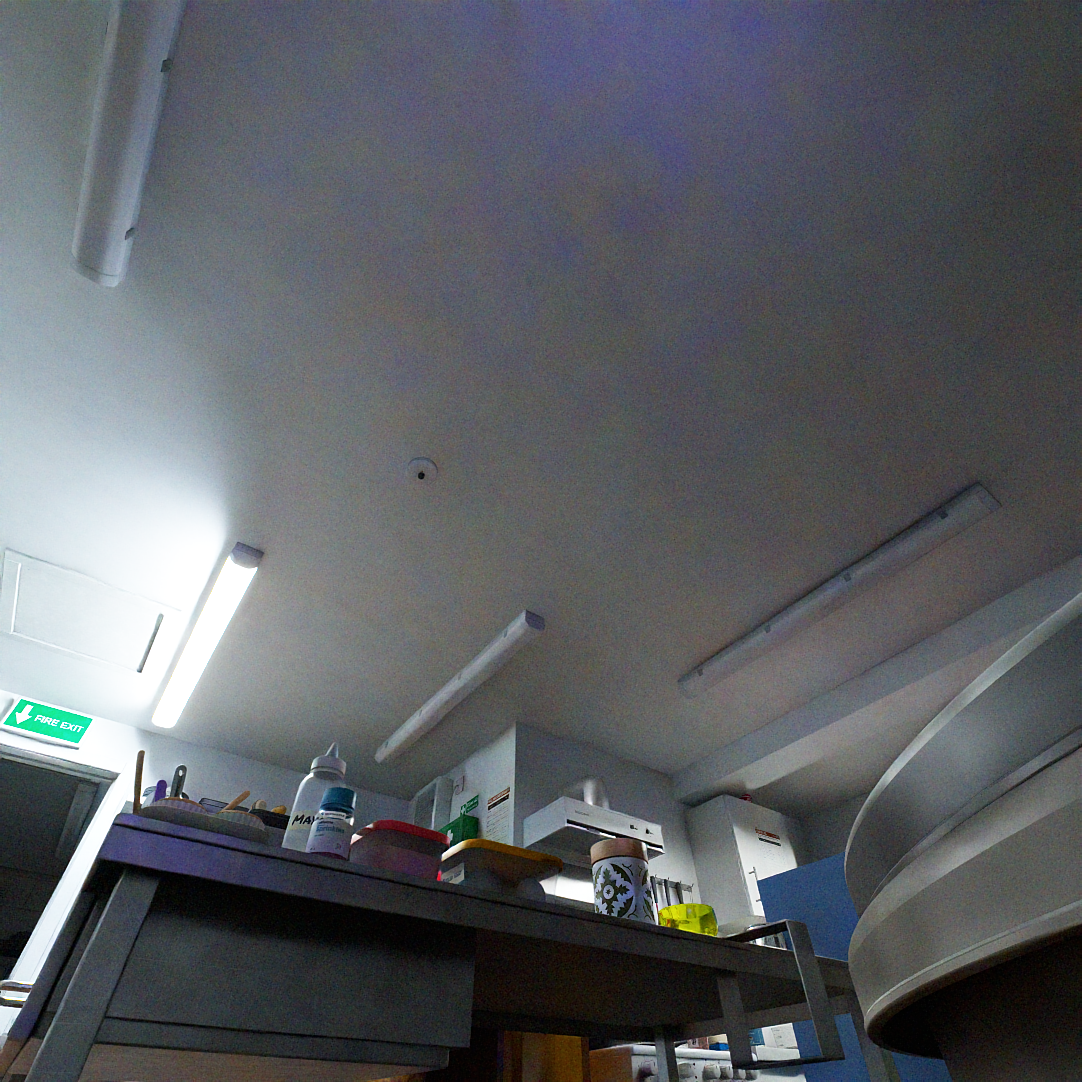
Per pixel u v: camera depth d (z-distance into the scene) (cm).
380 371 169.8
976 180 136.8
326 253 147.4
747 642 254.3
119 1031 56.7
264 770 334.6
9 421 179.9
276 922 69.0
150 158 131.8
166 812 61.9
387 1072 74.9
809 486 200.3
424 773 347.6
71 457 189.5
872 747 330.5
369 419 180.8
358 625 250.5
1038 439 187.5
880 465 194.3
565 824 244.9
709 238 145.7
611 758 330.8
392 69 122.2
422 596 237.9
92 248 138.0
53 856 458.9
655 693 289.1
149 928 61.8
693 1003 130.5
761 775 317.8
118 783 288.3
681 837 324.8
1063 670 11.6
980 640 240.9
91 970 51.8
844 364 169.3
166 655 264.7
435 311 157.9
